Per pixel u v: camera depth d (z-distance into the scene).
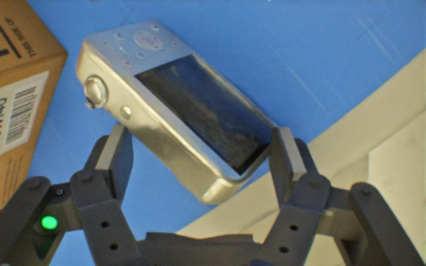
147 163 0.242
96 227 0.091
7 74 0.208
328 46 0.147
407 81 0.132
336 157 0.166
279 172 0.139
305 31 0.151
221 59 0.181
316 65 0.154
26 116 0.270
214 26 0.176
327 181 0.115
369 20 0.132
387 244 0.086
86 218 0.093
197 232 0.243
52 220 0.115
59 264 0.424
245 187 0.203
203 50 0.185
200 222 0.238
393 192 0.296
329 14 0.141
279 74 0.166
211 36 0.180
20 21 0.241
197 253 0.091
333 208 0.110
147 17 0.198
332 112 0.157
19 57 0.221
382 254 0.085
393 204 0.299
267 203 0.200
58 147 0.304
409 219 0.292
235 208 0.215
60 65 0.252
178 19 0.187
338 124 0.160
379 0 0.126
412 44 0.124
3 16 0.234
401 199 0.292
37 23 0.250
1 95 0.219
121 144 0.140
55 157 0.314
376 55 0.136
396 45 0.128
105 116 0.250
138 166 0.249
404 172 0.283
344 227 0.112
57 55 0.242
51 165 0.325
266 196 0.199
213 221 0.230
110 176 0.126
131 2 0.200
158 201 0.251
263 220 1.326
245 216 0.213
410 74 0.130
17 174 0.345
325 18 0.143
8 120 0.252
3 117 0.242
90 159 0.137
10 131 0.267
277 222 0.092
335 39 0.144
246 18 0.165
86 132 0.270
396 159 0.284
